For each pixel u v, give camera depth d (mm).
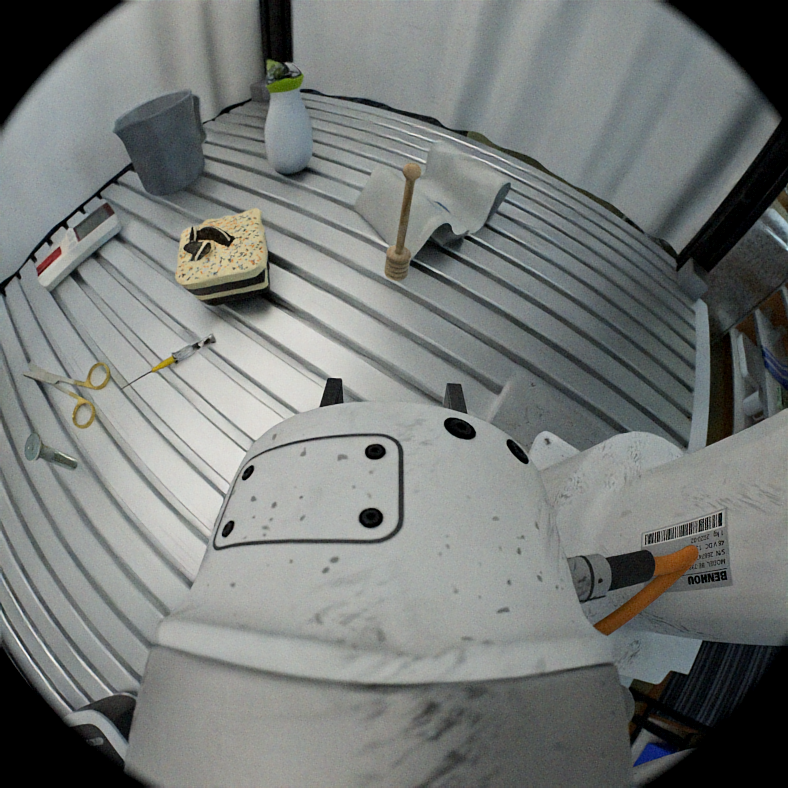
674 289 346
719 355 1550
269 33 358
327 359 253
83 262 277
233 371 255
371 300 279
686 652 100
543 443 219
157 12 196
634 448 147
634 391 271
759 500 52
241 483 61
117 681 129
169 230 300
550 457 215
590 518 129
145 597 167
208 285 233
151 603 167
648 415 271
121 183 350
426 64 370
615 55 222
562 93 318
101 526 179
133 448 208
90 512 182
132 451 218
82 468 194
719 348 1577
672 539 81
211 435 220
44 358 225
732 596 51
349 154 377
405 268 279
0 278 252
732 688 435
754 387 1353
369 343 262
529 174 410
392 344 264
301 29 371
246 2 285
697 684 590
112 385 225
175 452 212
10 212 216
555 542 54
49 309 247
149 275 273
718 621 54
